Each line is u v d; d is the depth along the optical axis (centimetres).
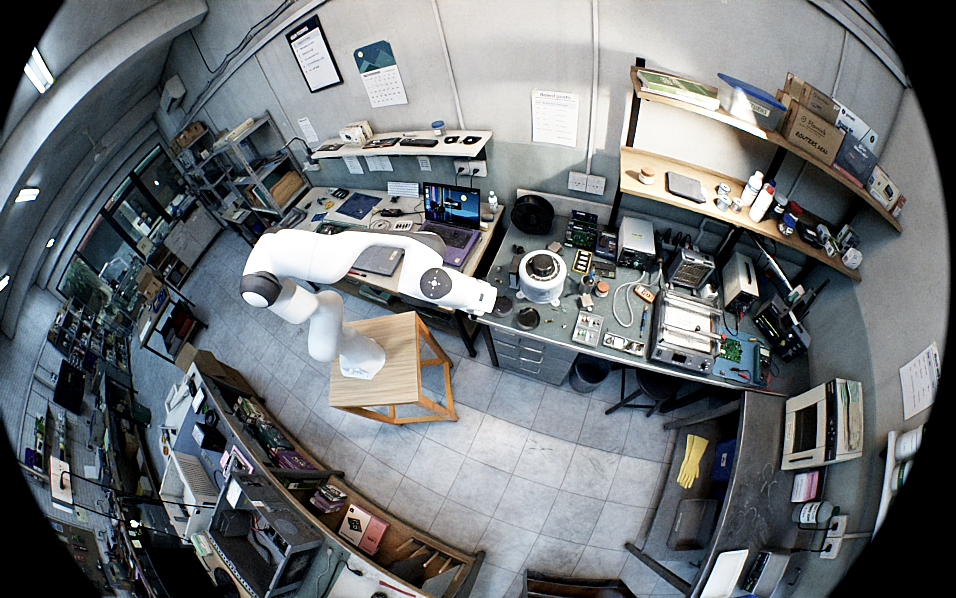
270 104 147.8
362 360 97.4
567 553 93.0
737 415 95.9
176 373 214.1
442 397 166.9
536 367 139.8
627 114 81.4
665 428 120.0
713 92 50.8
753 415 54.6
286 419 169.7
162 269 309.7
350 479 139.2
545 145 110.2
